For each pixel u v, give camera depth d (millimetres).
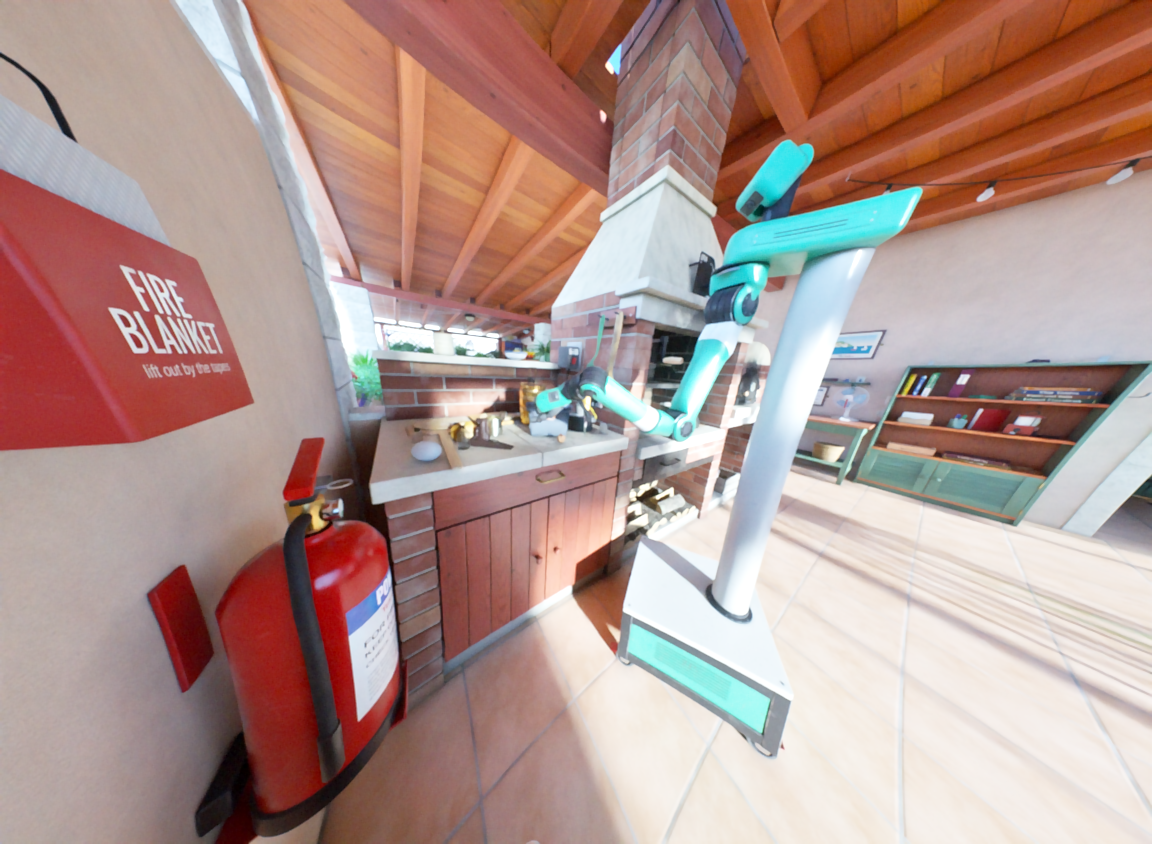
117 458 285
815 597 1449
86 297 213
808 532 2021
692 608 977
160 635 311
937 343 2766
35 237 199
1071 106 1728
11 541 226
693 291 1318
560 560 1171
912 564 1810
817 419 3031
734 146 1810
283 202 930
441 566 830
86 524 260
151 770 313
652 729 888
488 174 2149
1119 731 1150
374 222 2883
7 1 330
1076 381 2387
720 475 2587
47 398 204
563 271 3581
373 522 1358
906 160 1976
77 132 338
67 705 252
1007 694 1175
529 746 835
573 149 1490
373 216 2785
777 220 654
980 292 2611
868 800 843
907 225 2726
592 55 1432
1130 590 1882
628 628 969
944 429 2607
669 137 1247
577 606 1260
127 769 294
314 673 334
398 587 765
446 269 3915
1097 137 1946
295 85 1720
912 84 1533
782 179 659
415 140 1789
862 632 1299
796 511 2312
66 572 248
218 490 391
